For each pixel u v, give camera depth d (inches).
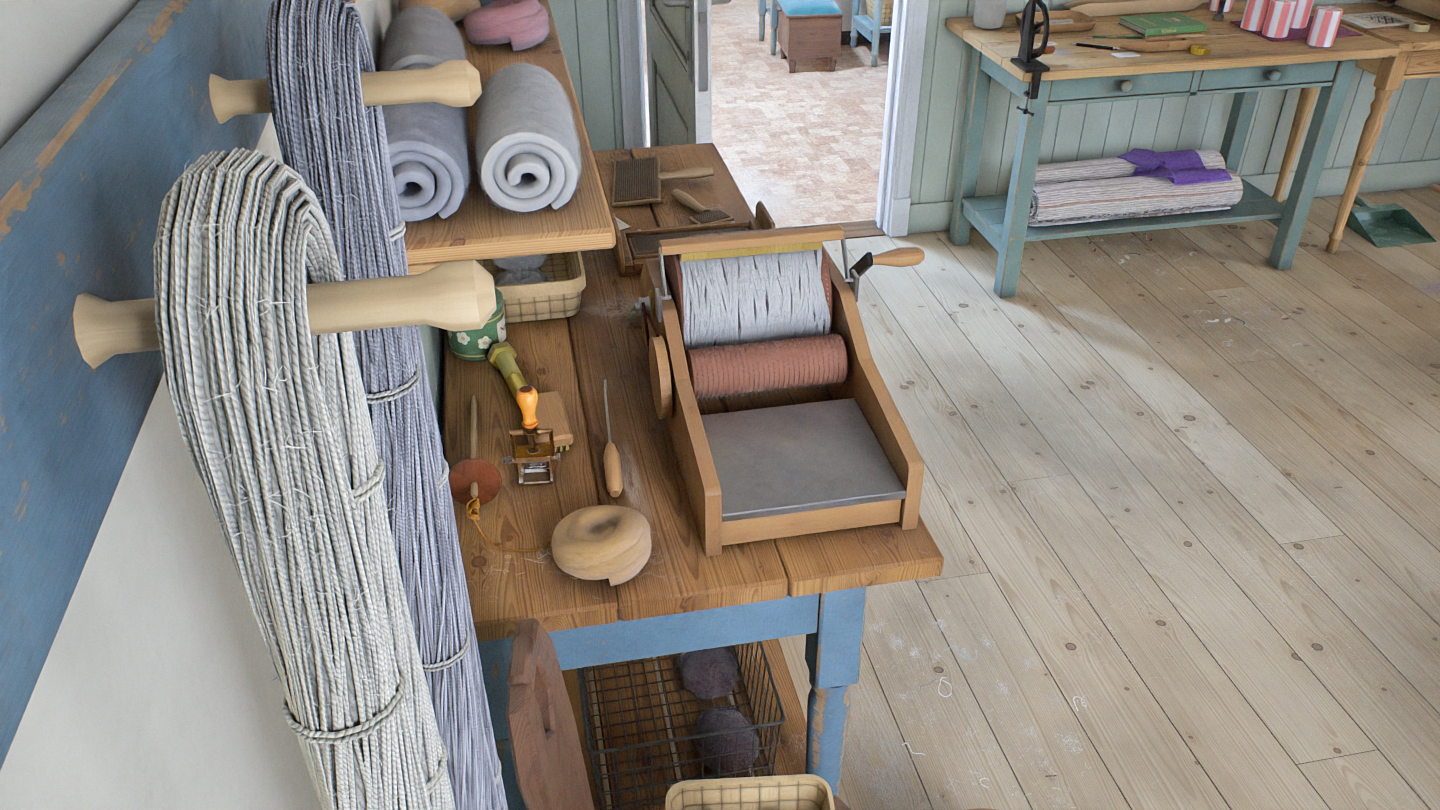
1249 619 90.85
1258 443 111.45
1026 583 94.50
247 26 21.89
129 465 15.34
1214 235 152.32
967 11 137.59
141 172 14.59
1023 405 117.32
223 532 12.13
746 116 193.40
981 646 88.43
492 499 55.76
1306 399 118.13
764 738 71.84
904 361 124.84
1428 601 92.54
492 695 54.39
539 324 71.44
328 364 13.69
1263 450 110.46
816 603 55.77
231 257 10.86
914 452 52.81
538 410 61.03
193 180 11.27
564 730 44.93
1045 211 134.89
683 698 74.65
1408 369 123.11
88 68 14.43
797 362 58.69
